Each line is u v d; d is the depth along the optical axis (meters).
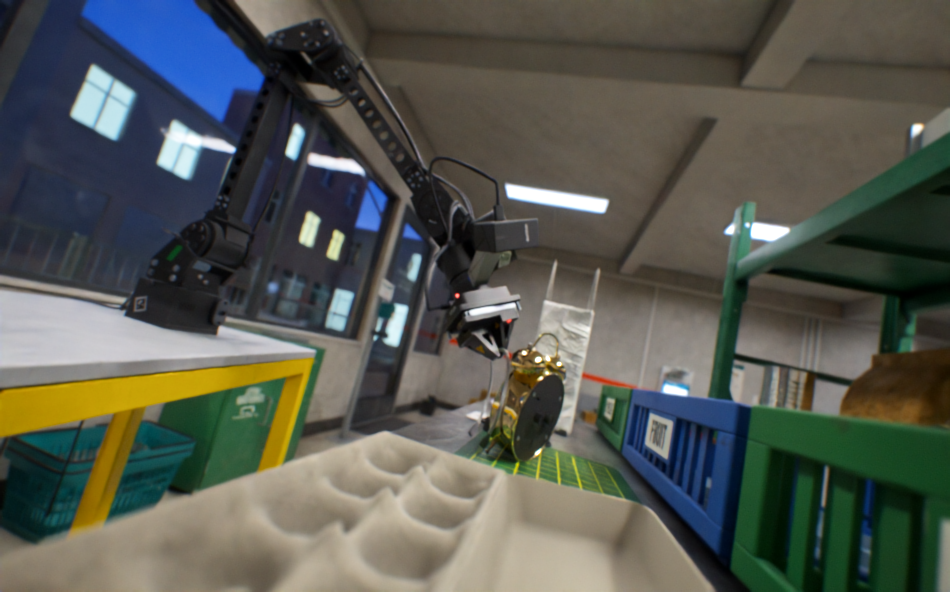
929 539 0.142
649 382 5.381
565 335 0.819
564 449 0.625
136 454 1.324
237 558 0.140
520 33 2.323
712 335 5.338
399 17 2.445
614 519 0.254
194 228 0.601
